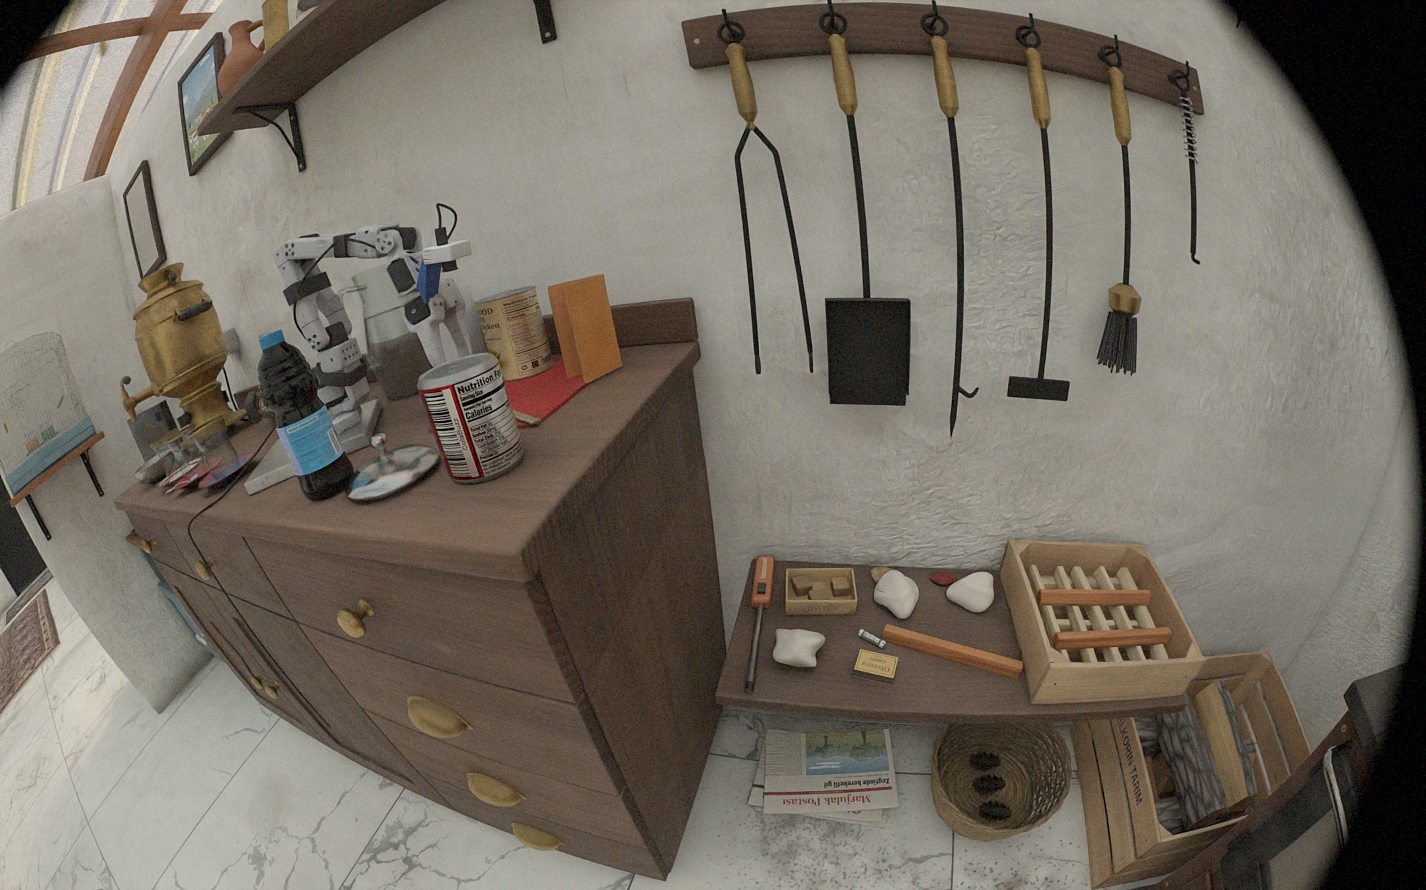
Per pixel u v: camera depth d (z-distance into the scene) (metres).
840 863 0.748
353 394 0.541
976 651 0.567
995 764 0.795
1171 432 0.473
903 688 0.571
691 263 0.614
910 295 0.544
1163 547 0.560
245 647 0.794
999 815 0.701
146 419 1.009
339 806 0.964
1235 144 0.200
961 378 0.576
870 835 0.780
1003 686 0.528
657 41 0.446
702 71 0.459
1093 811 0.612
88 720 1.160
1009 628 0.601
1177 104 0.223
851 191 0.497
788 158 0.498
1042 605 0.573
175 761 1.045
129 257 0.963
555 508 0.338
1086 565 0.615
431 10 0.457
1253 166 0.198
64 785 0.838
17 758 0.859
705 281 0.623
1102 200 0.369
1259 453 0.398
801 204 0.527
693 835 0.861
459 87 0.535
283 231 0.758
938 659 0.594
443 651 0.433
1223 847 0.249
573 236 0.637
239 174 0.700
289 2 0.442
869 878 0.706
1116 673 0.423
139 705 1.260
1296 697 0.436
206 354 0.740
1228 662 0.563
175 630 1.345
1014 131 0.375
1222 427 0.423
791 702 0.594
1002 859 0.645
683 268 0.621
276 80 0.463
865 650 0.619
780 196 0.529
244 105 0.484
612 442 0.418
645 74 0.478
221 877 0.735
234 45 0.417
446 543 0.319
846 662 0.628
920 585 0.717
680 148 0.528
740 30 0.384
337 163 0.648
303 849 0.848
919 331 0.565
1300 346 0.275
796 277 0.583
